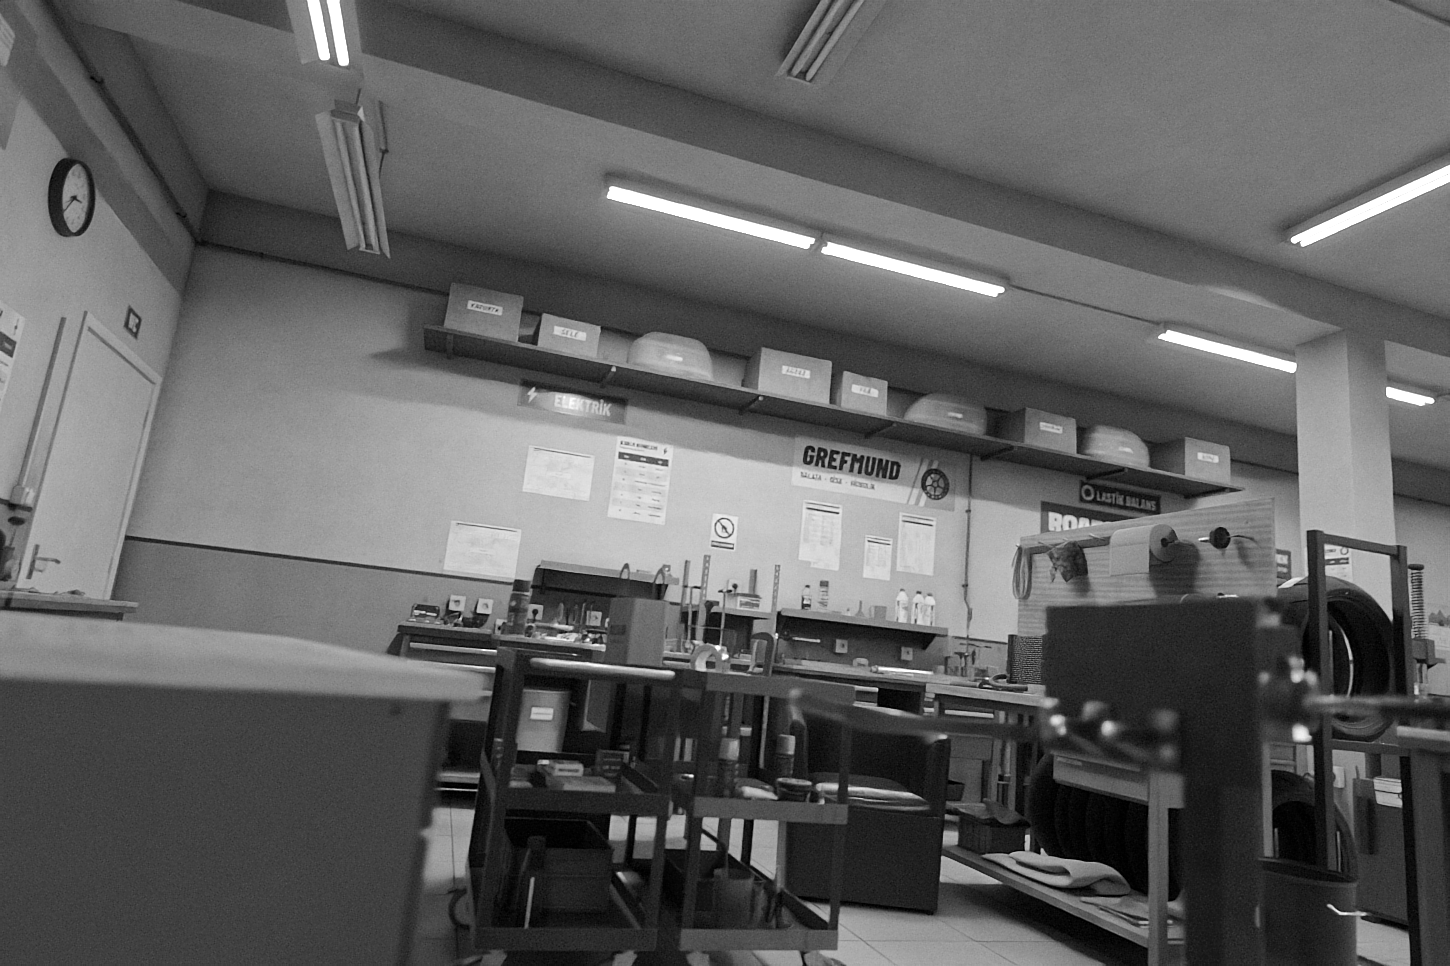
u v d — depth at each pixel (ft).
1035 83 11.281
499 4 10.858
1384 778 13.477
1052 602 13.267
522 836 8.848
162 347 15.388
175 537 15.370
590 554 17.621
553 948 6.793
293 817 2.822
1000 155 12.886
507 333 16.529
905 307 18.526
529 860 7.152
